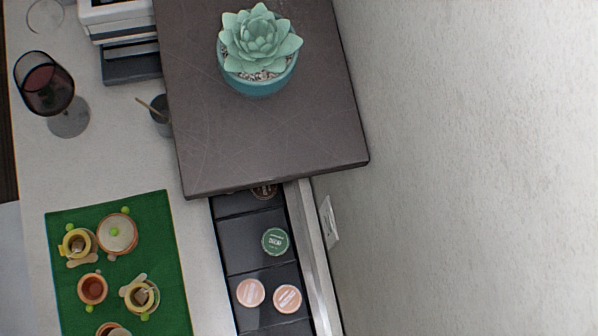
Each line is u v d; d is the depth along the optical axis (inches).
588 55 10.96
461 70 16.80
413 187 23.07
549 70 12.40
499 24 14.13
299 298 47.84
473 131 16.80
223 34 25.88
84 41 52.84
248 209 50.76
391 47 22.49
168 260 49.36
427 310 24.08
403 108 22.49
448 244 20.41
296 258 50.11
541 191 13.68
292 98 28.77
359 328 39.56
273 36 25.59
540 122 13.17
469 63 16.20
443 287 21.68
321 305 48.16
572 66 11.55
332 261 45.39
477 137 16.61
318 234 47.01
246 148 28.05
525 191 14.44
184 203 50.55
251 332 48.62
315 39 29.53
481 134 16.32
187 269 49.40
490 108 15.49
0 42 88.78
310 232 46.99
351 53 28.46
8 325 50.32
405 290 26.81
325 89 29.01
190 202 50.61
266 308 49.14
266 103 28.60
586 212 11.99
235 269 49.60
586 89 11.24
